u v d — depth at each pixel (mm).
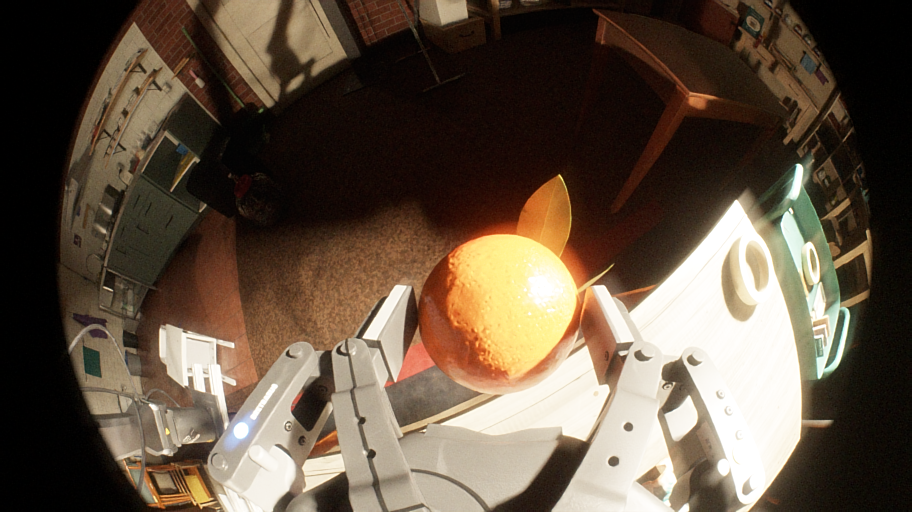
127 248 870
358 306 1060
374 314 98
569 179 1123
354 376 63
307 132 1549
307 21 1204
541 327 85
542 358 86
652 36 472
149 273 1255
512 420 221
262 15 912
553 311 88
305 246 1208
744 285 194
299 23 1179
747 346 182
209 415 218
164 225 1161
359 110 1517
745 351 181
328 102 1643
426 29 1653
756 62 935
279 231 1277
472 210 1135
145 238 1037
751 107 351
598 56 710
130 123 559
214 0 495
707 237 246
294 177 1404
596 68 767
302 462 50
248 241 1305
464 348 87
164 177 1001
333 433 672
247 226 1352
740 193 945
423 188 1209
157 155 906
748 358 175
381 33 1638
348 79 1702
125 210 708
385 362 83
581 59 1450
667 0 1498
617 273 952
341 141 1432
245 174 1165
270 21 1007
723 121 1134
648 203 1027
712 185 997
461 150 1257
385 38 1701
